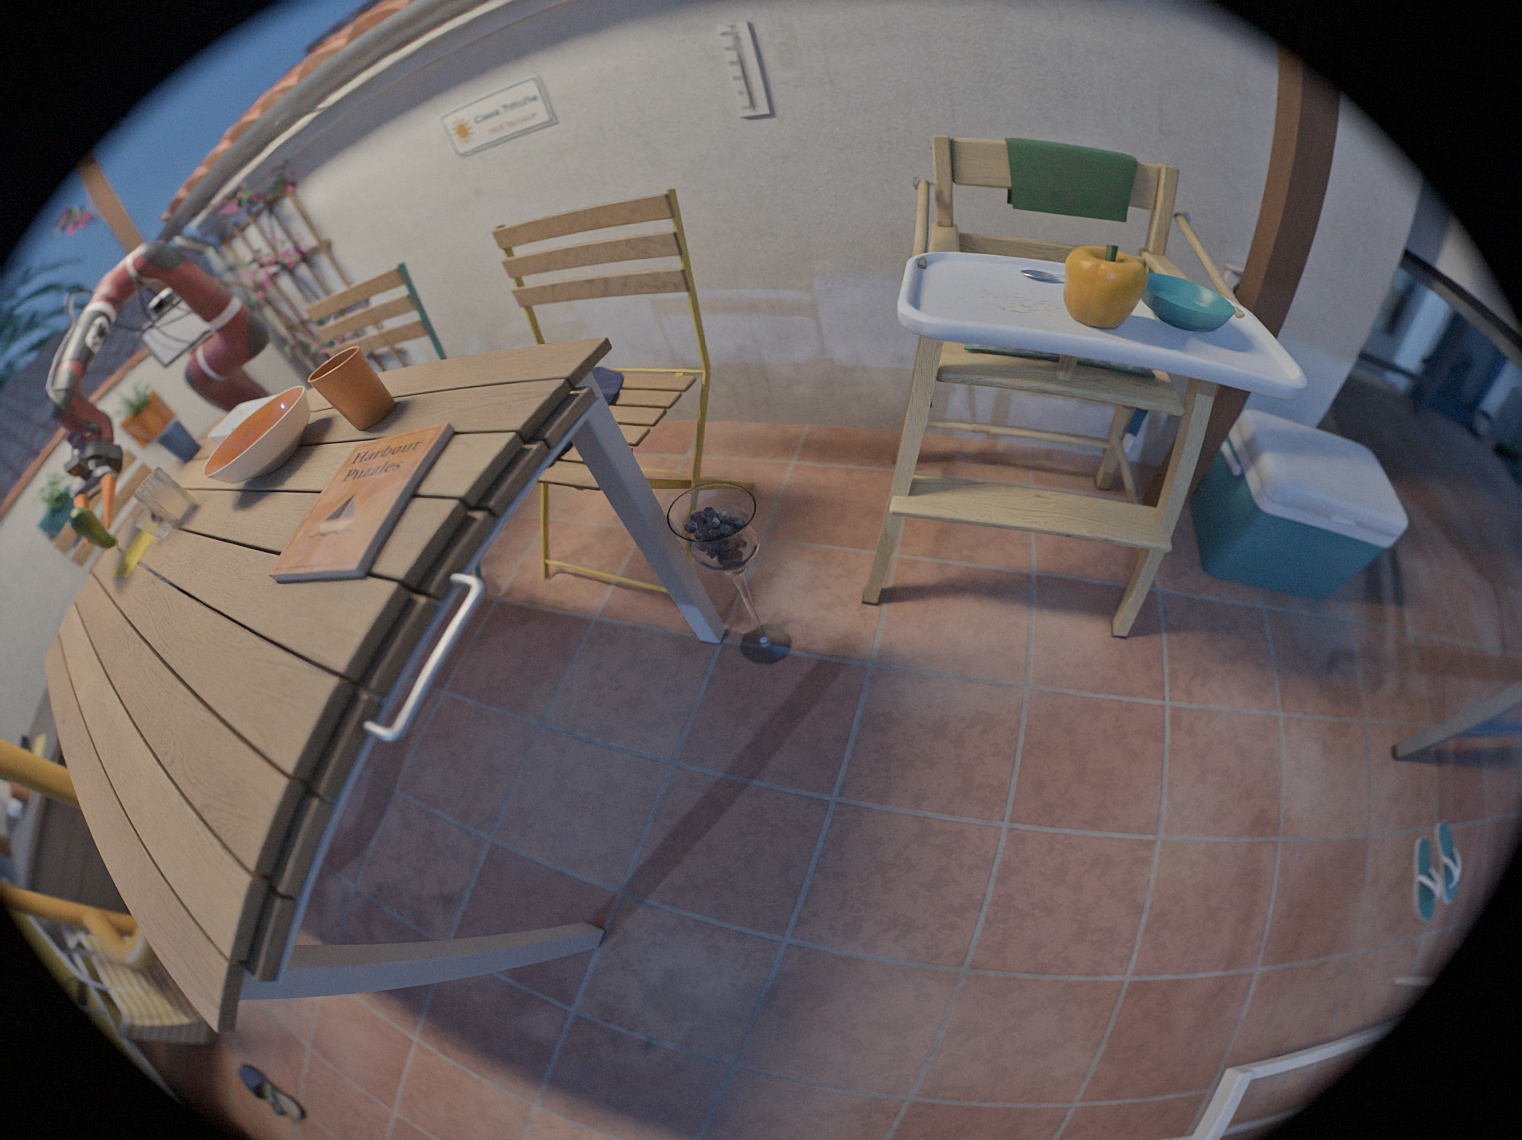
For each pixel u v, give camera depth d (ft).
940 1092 1.612
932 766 2.858
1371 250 1.265
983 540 3.730
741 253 3.313
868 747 3.004
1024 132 1.885
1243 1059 1.089
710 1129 1.624
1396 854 1.464
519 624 4.009
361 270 3.886
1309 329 2.091
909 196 2.570
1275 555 2.651
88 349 1.415
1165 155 1.617
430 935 2.568
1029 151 1.613
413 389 1.782
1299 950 1.438
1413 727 1.913
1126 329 1.327
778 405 4.700
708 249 3.333
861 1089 1.716
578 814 3.024
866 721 3.104
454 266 3.794
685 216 3.089
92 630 1.501
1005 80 1.590
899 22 1.399
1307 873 1.742
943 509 2.670
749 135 2.389
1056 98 1.583
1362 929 1.277
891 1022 1.973
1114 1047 1.519
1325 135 0.578
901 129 2.126
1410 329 3.149
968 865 2.465
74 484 2.871
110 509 1.667
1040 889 2.280
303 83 1.399
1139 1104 1.167
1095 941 1.999
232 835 0.752
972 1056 1.731
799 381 4.370
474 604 1.147
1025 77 1.523
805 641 3.505
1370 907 1.345
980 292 1.560
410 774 3.347
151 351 2.466
